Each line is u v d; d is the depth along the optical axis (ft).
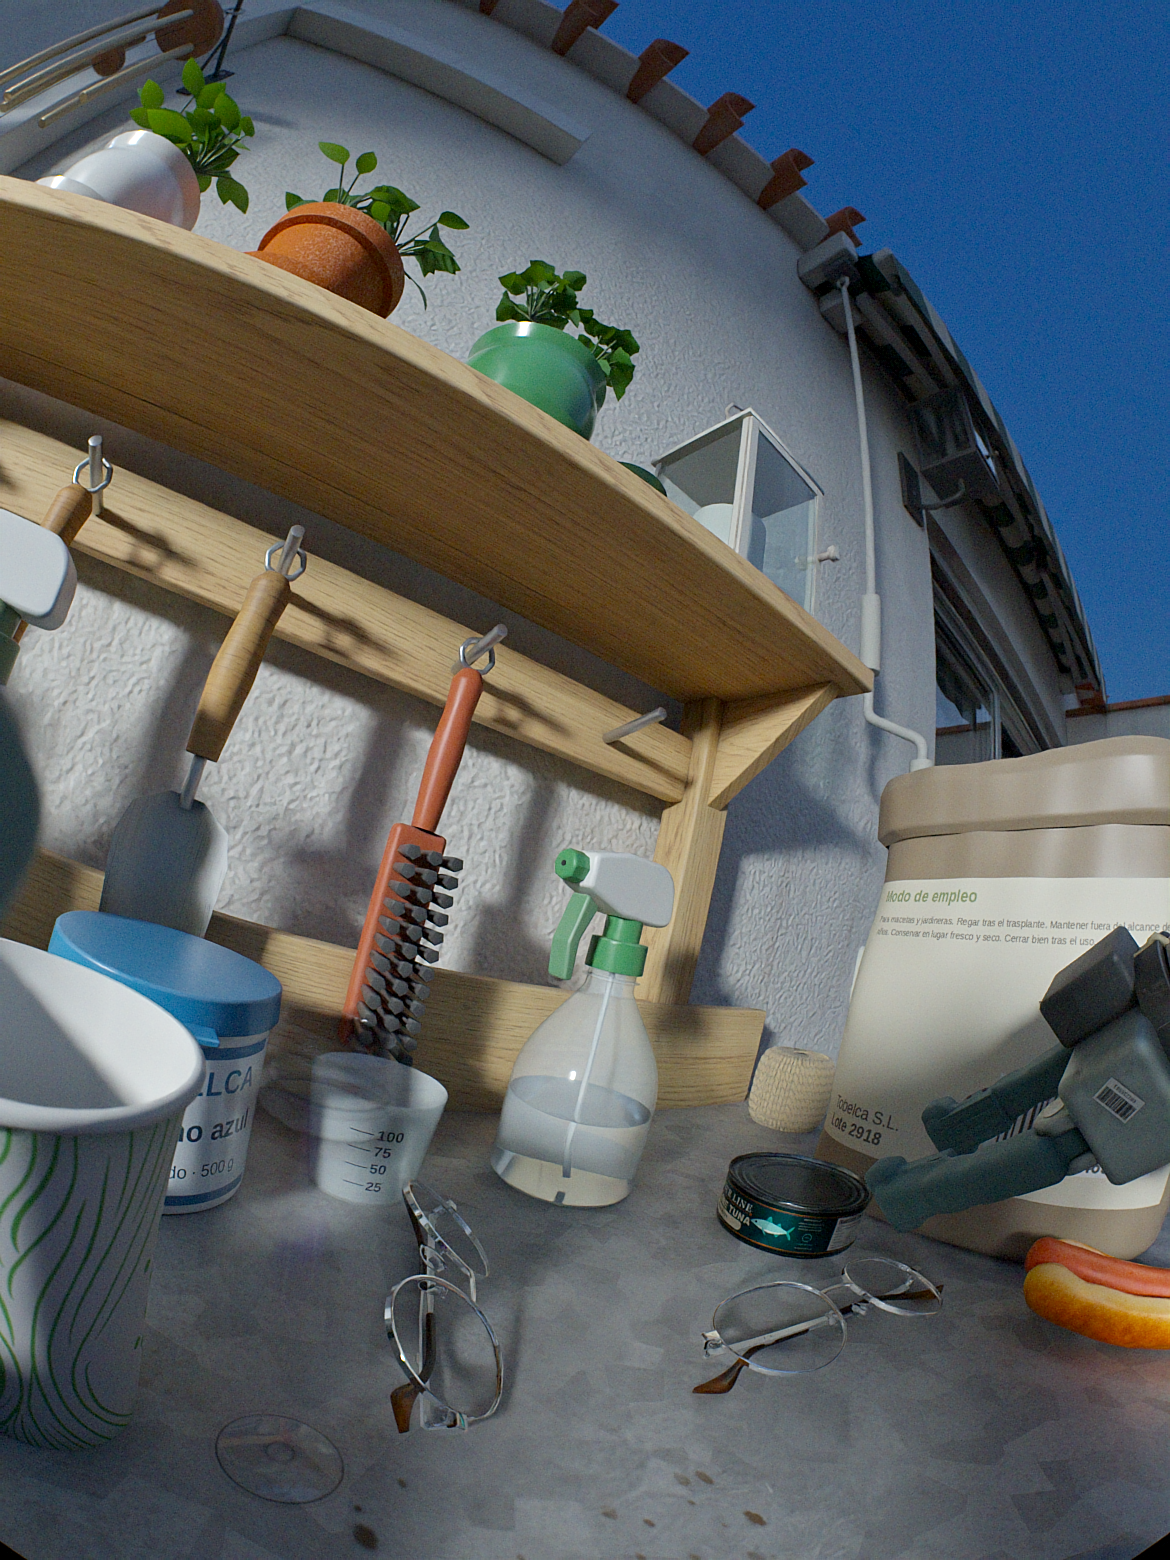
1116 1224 0.451
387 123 1.474
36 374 0.765
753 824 2.121
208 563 1.029
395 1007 0.954
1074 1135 0.357
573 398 1.061
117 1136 0.182
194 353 0.761
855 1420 0.273
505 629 1.188
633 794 1.800
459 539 1.259
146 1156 0.202
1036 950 0.789
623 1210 0.811
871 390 3.693
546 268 1.153
